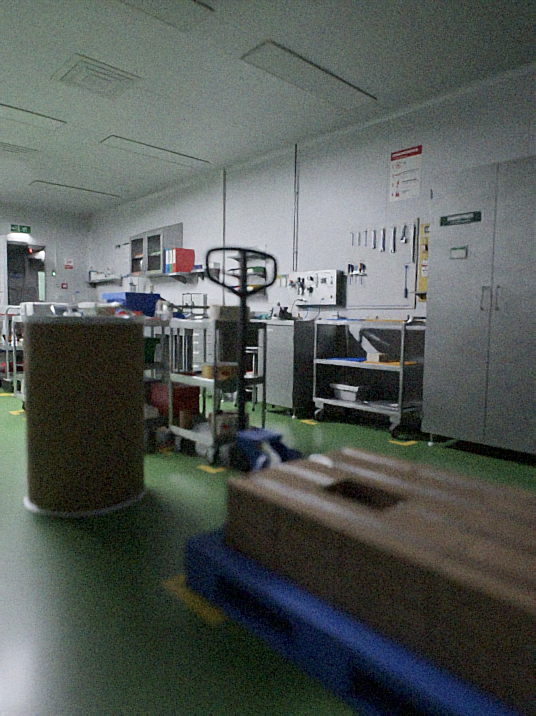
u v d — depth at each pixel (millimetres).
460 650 1015
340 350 4711
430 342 3412
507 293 3020
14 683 1192
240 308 2123
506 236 3011
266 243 5423
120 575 1693
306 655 1233
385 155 4260
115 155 5464
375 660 1076
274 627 1388
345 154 4578
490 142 3600
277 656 1301
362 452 1947
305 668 1238
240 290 2122
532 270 2909
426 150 3976
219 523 2130
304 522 1335
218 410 3060
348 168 4558
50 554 1832
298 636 1252
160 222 7059
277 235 5290
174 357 5911
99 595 1570
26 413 2251
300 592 1341
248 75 3604
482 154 3646
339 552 1247
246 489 1511
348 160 4555
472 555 1109
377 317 3909
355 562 1208
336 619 1223
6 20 2973
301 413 4600
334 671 1166
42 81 3748
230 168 5815
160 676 1222
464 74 3539
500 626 952
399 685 1033
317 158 4832
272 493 1478
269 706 1134
